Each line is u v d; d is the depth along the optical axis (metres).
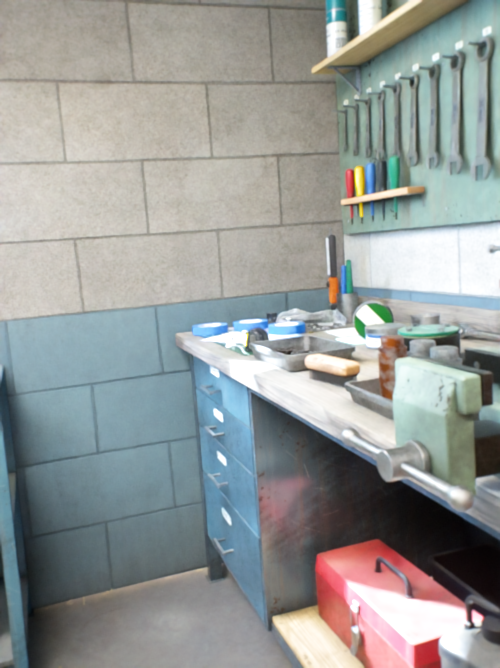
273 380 1.398
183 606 2.229
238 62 2.319
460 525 1.936
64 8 2.129
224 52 2.300
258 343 1.693
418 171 1.941
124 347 2.297
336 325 2.137
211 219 2.347
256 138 2.367
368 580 1.591
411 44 1.913
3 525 1.746
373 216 2.144
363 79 2.183
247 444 1.758
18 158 2.130
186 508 2.431
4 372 2.150
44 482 2.262
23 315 2.184
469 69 1.690
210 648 1.993
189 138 2.293
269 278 2.439
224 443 1.987
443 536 1.921
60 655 2.025
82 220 2.210
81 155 2.188
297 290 2.479
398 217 2.068
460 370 0.669
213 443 2.119
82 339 2.250
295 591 1.789
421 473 0.648
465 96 1.714
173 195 2.296
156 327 2.325
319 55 2.409
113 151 2.218
